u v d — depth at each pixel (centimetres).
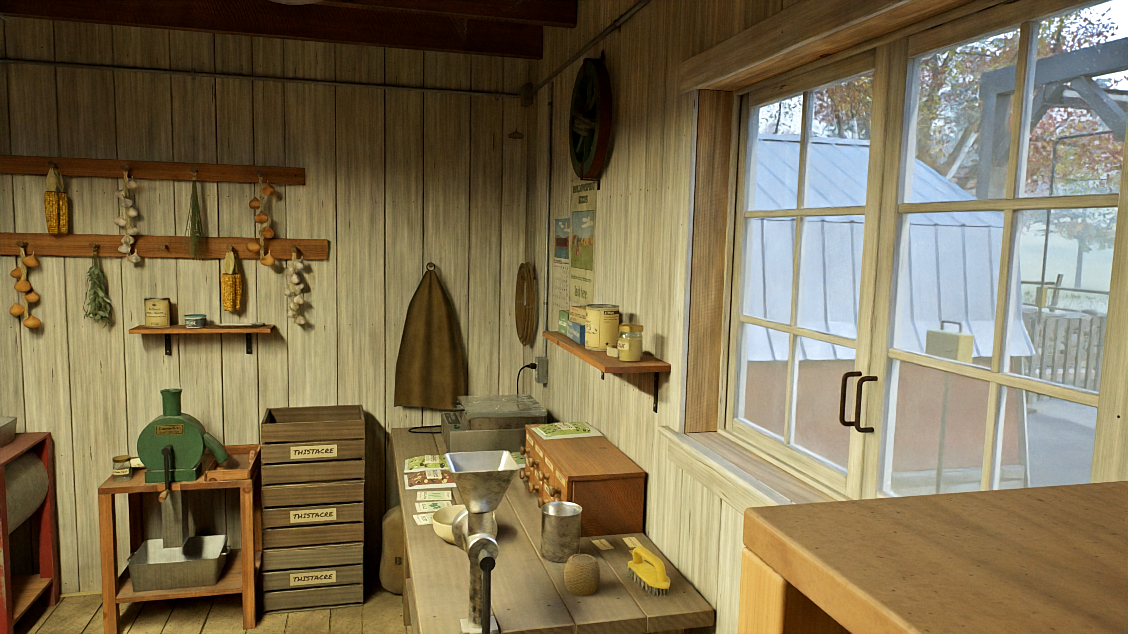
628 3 250.7
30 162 344.9
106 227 360.2
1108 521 37.6
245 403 384.2
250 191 373.9
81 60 350.2
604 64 275.8
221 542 367.1
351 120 381.7
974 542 34.5
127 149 358.8
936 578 30.7
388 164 388.4
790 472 174.6
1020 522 37.1
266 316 382.1
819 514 37.6
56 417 363.9
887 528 35.9
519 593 194.1
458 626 177.1
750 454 189.6
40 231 353.7
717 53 184.3
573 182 315.9
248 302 379.3
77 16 320.0
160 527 380.8
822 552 33.0
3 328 354.4
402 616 360.1
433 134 392.2
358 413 389.8
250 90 368.9
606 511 232.1
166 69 357.7
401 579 375.8
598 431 274.6
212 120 366.3
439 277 401.0
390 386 401.0
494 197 403.4
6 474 323.0
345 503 392.8
